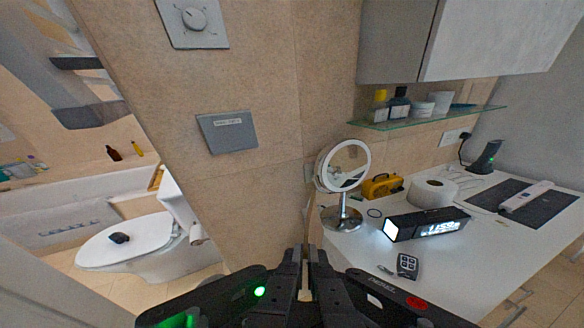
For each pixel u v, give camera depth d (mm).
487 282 368
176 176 397
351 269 110
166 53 293
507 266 395
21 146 1689
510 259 410
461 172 769
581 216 513
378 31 360
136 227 1044
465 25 297
